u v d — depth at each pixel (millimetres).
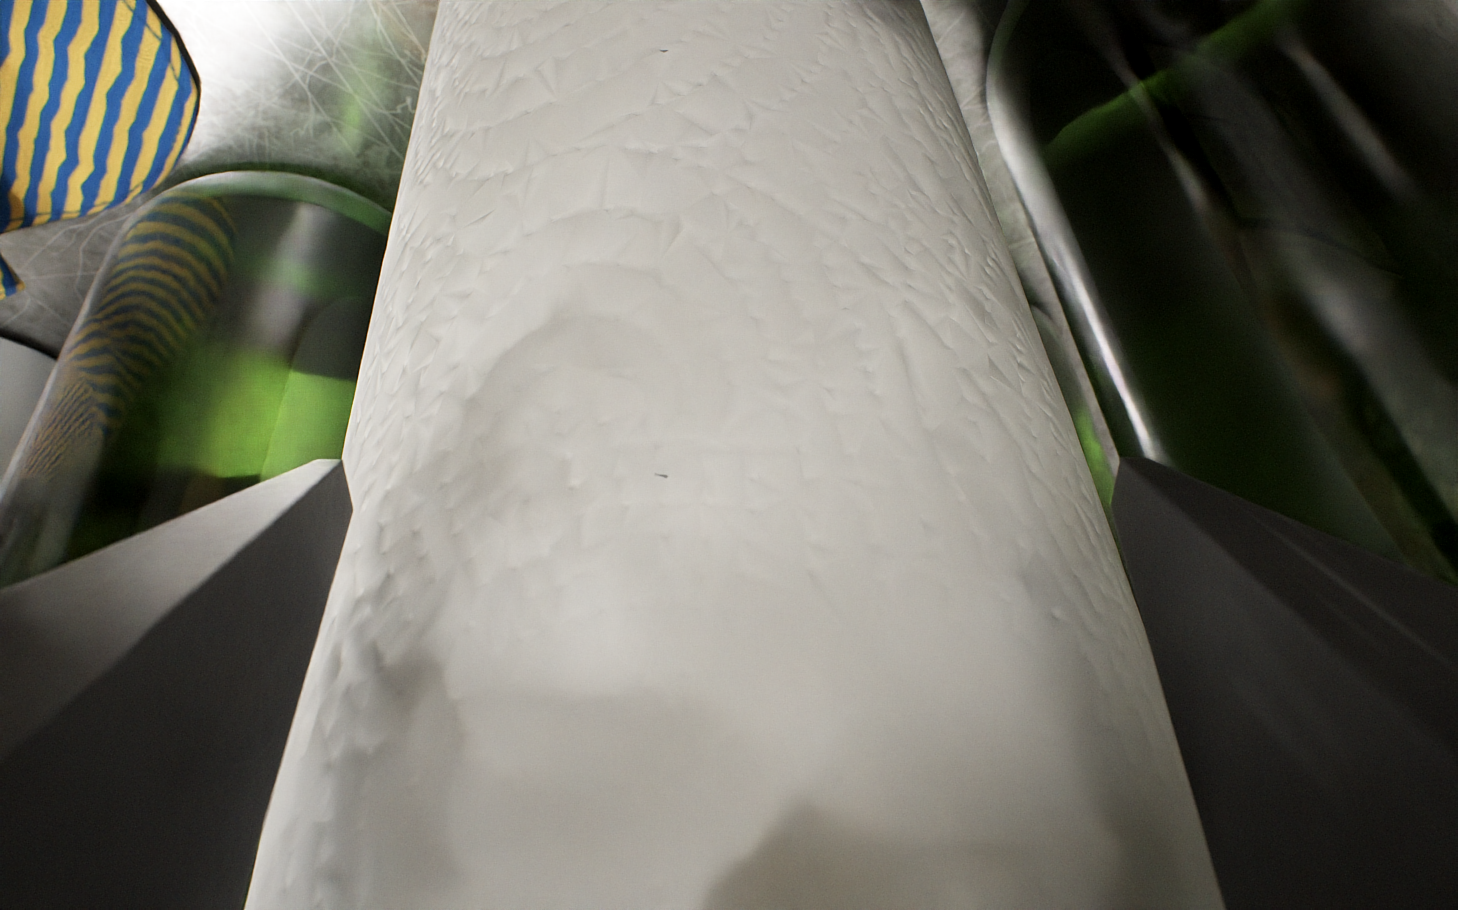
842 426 111
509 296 128
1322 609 78
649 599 96
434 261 144
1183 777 108
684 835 83
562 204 136
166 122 260
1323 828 73
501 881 83
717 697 90
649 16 162
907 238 138
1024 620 103
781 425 109
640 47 156
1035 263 319
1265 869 81
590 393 114
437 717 96
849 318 123
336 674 109
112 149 261
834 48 164
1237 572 86
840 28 170
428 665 100
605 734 89
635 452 107
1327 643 73
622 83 151
